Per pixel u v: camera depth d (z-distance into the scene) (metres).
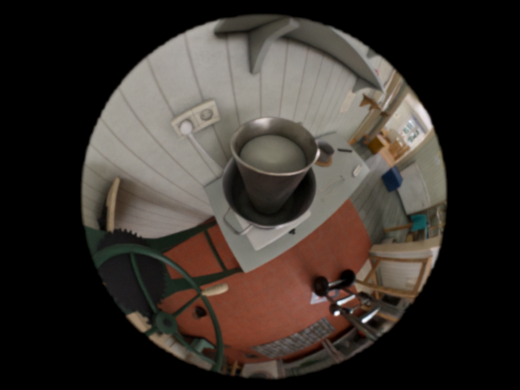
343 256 0.811
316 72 0.182
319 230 0.920
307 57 0.115
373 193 1.077
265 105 0.295
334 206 0.491
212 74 0.119
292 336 0.429
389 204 1.014
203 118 0.211
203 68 0.090
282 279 0.762
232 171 0.264
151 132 0.143
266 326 0.530
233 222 0.460
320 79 0.217
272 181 0.122
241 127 0.135
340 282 0.668
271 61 0.131
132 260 0.070
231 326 0.506
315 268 0.789
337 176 0.557
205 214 0.820
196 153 0.326
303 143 0.155
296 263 0.816
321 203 0.496
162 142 0.196
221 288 0.215
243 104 0.256
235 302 0.655
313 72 0.182
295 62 0.140
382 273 0.529
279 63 0.141
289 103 0.321
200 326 0.429
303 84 0.240
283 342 0.380
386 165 1.368
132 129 0.083
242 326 0.519
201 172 0.424
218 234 0.898
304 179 0.279
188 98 0.145
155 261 0.148
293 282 0.747
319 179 0.544
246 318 0.576
